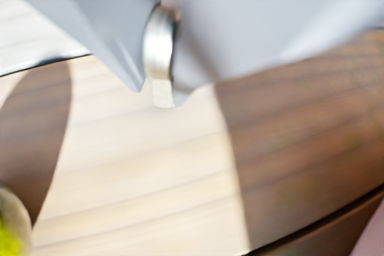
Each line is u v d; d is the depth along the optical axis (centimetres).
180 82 5.1
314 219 8.2
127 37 5.2
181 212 7.7
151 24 5.1
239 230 7.7
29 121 8.1
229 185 8.3
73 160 7.8
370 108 11.0
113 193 7.6
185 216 7.6
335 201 8.6
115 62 5.2
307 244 7.7
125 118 8.8
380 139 10.3
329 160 9.3
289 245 7.7
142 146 8.4
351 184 9.0
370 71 12.3
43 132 8.0
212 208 7.9
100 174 7.8
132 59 6.0
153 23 5.1
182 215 7.6
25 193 7.0
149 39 5.2
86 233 6.9
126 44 5.3
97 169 7.8
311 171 9.0
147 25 5.3
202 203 7.9
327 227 8.1
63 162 7.7
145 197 7.7
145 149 8.4
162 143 8.6
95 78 9.3
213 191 8.1
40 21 10.3
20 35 9.8
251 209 8.0
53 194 7.2
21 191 7.0
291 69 11.1
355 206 9.0
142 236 7.2
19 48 9.4
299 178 8.8
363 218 8.4
